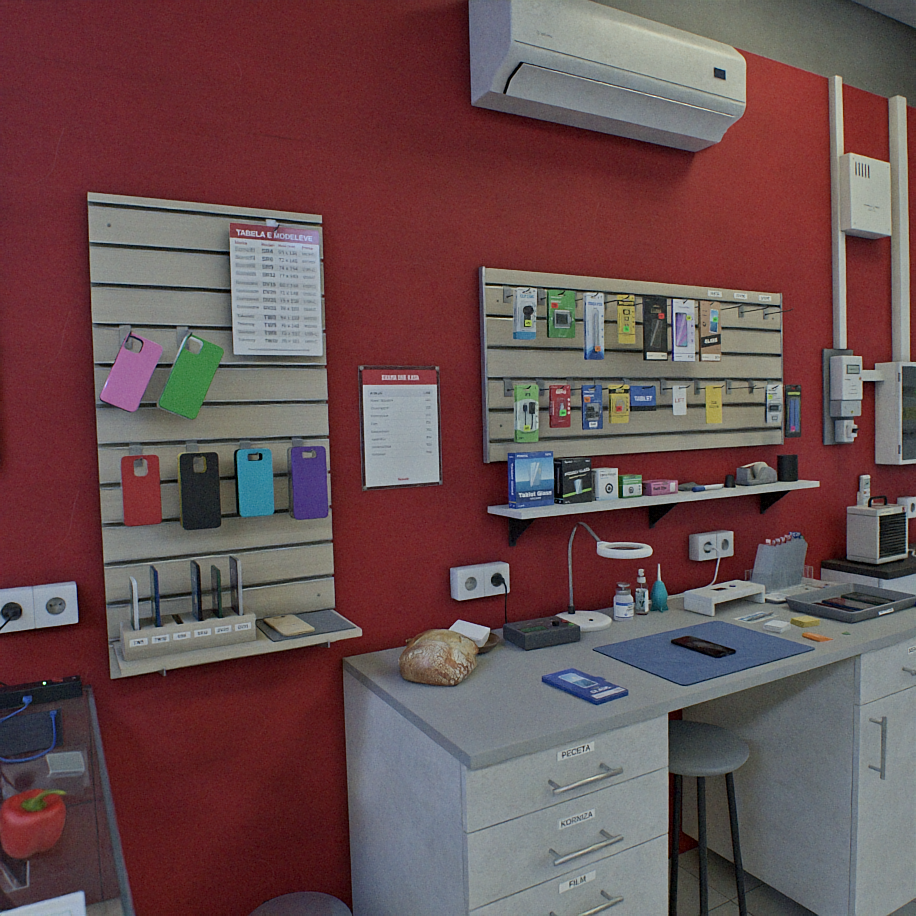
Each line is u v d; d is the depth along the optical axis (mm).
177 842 1709
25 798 961
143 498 1551
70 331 1574
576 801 1468
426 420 1983
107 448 1598
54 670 1577
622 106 2106
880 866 1991
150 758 1676
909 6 3080
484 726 1446
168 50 1649
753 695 2215
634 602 2360
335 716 1889
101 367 1600
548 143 2150
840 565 2733
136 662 1475
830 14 2973
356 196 1875
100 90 1585
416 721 1515
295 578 1808
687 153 2415
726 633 1990
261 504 1670
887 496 3005
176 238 1653
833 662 1977
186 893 1721
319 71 1818
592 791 1494
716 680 1653
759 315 2573
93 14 1572
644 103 2109
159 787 1687
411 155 1944
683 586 2461
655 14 2518
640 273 2332
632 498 2177
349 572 1896
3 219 1507
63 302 1566
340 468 1876
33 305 1539
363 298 1892
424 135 1960
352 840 1895
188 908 1724
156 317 1638
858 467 2904
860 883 1948
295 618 1735
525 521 2062
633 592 2356
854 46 3053
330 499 1845
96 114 1583
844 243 2776
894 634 1944
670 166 2381
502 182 2080
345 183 1860
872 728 1945
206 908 1744
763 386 2592
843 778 1962
